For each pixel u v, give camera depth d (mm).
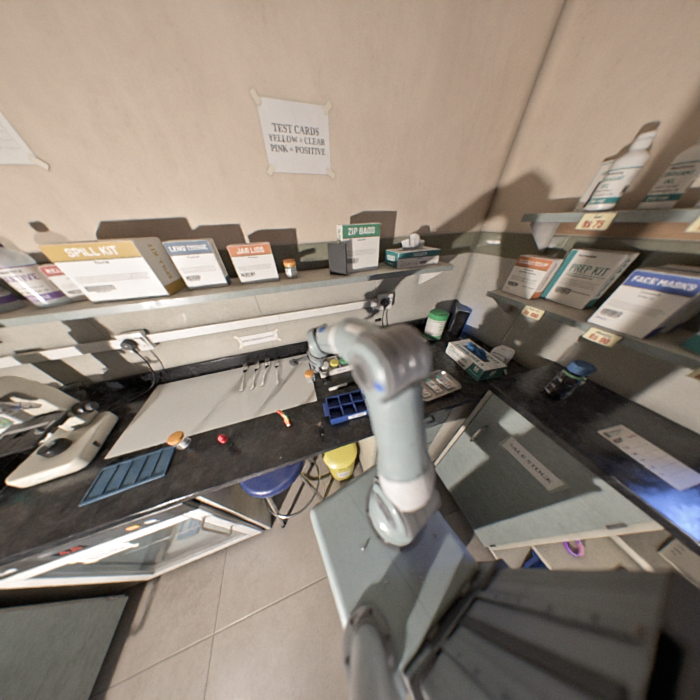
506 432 670
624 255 507
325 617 818
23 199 471
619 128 521
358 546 398
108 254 465
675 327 471
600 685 128
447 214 834
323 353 453
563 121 613
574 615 174
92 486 523
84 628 682
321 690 692
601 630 154
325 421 674
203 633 796
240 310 798
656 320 436
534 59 614
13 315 469
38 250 529
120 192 512
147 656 758
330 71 500
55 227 513
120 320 685
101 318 664
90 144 454
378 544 399
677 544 463
